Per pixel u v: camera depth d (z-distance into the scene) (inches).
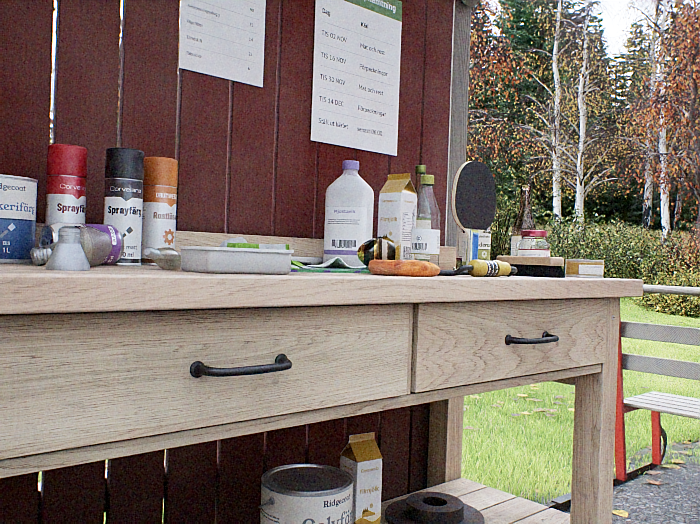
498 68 507.05
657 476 104.78
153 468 54.44
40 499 49.43
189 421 32.53
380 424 71.88
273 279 33.93
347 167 60.27
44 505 48.84
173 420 31.96
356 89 67.85
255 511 61.25
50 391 28.15
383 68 70.31
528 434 124.68
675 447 122.18
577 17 585.58
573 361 56.42
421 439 76.18
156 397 31.35
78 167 44.33
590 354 58.30
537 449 115.48
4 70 46.23
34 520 48.40
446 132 77.56
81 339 28.95
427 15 74.83
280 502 49.00
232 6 57.97
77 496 50.41
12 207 40.15
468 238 60.34
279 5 62.05
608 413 61.19
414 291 40.98
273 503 49.29
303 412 37.73
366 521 56.16
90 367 29.24
